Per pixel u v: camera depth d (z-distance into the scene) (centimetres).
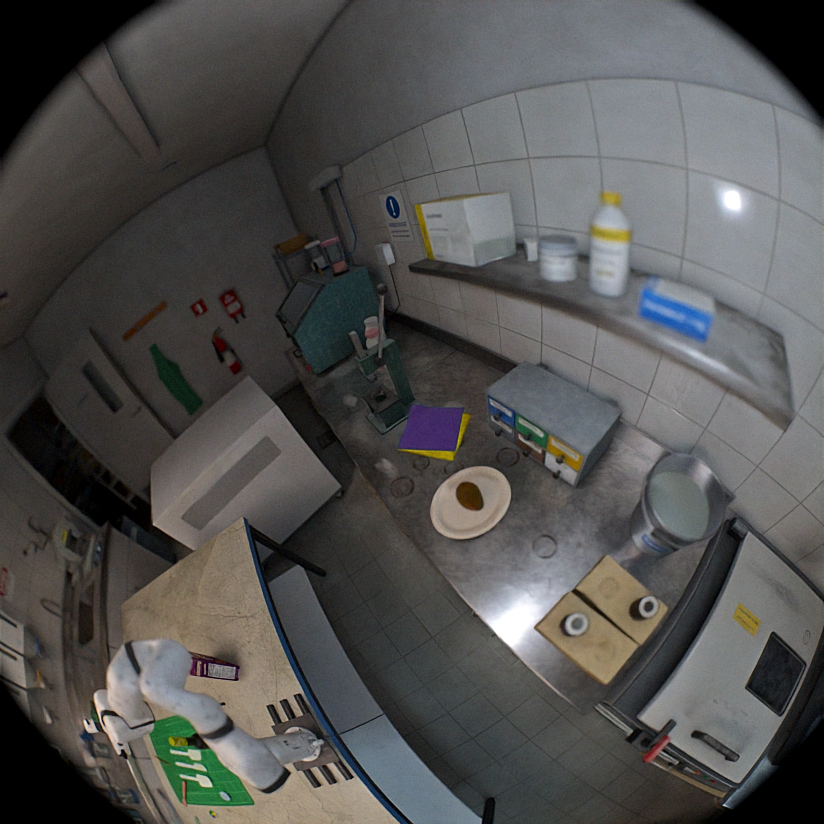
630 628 41.1
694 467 51.0
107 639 53.8
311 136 108.4
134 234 131.5
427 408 113.3
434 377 127.3
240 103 72.2
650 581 50.7
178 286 189.5
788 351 23.5
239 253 213.1
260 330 267.9
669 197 31.0
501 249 62.5
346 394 134.2
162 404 228.1
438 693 99.5
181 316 205.5
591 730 63.4
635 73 14.2
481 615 58.9
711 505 45.0
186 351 224.9
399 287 149.0
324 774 32.4
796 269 14.5
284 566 167.8
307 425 267.6
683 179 25.7
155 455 225.5
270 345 283.2
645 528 52.1
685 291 29.7
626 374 68.7
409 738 81.8
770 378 20.0
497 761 64.4
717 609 33.7
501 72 32.7
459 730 82.1
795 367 22.8
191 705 19.2
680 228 33.6
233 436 126.4
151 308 179.9
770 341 23.9
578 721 69.9
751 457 40.3
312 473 168.0
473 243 57.7
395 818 21.0
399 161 82.3
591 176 41.7
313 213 180.1
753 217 17.8
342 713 81.5
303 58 53.4
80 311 122.1
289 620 119.9
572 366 85.6
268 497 148.8
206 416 150.5
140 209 121.6
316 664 101.2
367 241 143.7
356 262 173.3
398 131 71.1
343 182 119.9
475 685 99.3
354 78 57.7
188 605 78.4
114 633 61.8
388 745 68.1
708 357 26.1
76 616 53.7
